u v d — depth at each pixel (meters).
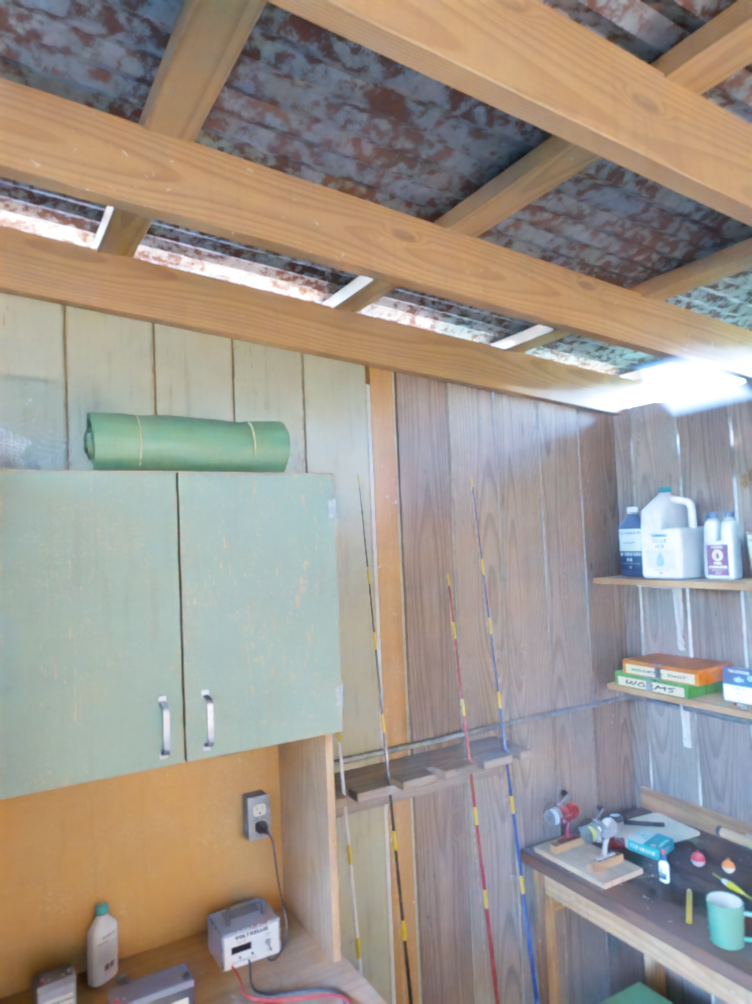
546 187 1.300
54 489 1.259
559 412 2.410
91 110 1.118
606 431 2.523
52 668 1.239
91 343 1.648
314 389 1.938
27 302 1.584
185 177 1.190
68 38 1.032
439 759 1.971
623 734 2.471
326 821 1.563
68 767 1.242
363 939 1.910
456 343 2.151
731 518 2.022
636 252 1.650
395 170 1.334
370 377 2.032
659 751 2.396
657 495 2.232
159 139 1.171
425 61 0.802
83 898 1.559
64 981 1.366
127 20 0.999
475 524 2.194
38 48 1.061
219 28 0.938
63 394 1.610
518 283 1.564
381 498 2.026
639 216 1.475
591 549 2.447
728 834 2.016
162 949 1.621
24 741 1.210
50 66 1.088
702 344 1.891
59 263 1.587
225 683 1.395
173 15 0.979
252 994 1.446
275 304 1.851
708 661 2.183
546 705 2.297
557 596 2.352
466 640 2.149
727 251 1.571
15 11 0.988
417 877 2.013
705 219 1.478
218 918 1.589
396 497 2.052
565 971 2.268
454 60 0.801
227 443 1.522
